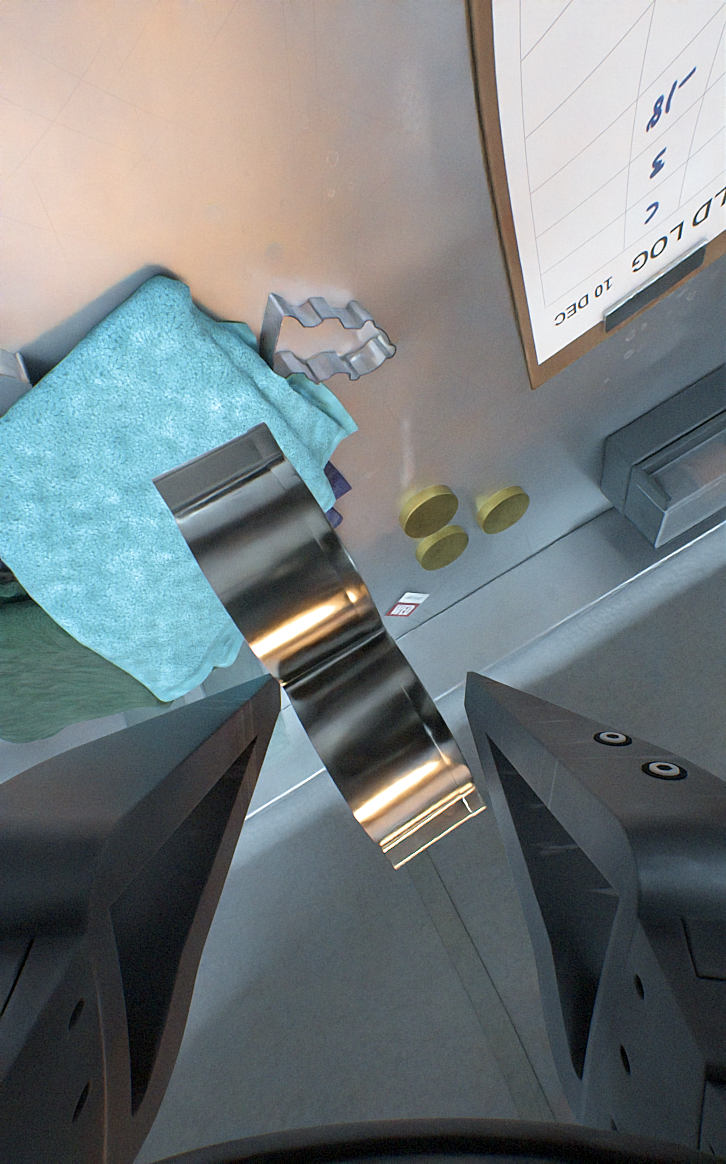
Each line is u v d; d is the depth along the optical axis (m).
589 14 0.313
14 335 0.292
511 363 0.474
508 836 0.115
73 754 0.087
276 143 0.282
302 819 0.743
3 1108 0.058
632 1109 0.074
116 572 0.334
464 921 0.657
